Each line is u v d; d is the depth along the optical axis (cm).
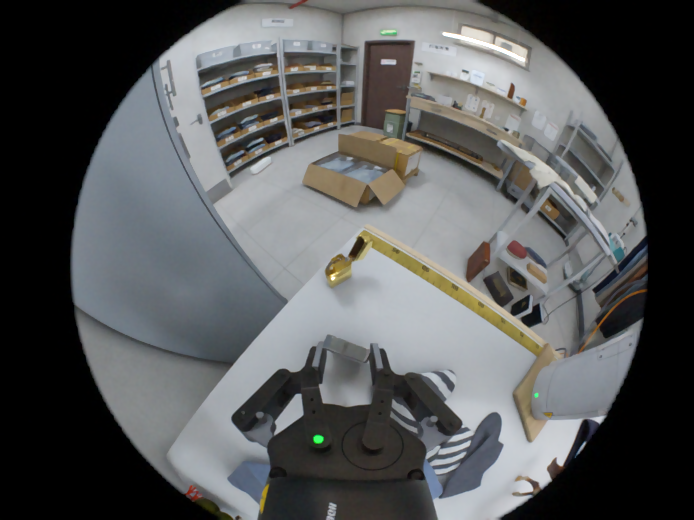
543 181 45.9
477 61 86.0
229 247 37.5
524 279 106.1
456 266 115.1
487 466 6.8
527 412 9.9
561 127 69.5
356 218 135.9
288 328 18.3
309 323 18.8
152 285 19.3
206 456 6.1
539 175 46.4
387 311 19.9
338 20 87.3
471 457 8.5
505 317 19.2
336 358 16.8
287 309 19.5
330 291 21.0
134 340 14.4
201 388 28.8
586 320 68.8
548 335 80.8
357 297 20.8
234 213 140.3
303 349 17.1
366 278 22.2
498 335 17.8
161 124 7.9
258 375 14.9
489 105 138.3
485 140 189.9
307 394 8.2
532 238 142.7
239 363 15.2
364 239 18.0
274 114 173.5
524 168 164.7
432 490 6.0
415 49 118.5
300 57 135.1
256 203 147.3
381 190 134.8
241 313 52.7
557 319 87.2
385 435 5.6
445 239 128.6
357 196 133.0
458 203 158.2
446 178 187.0
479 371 15.5
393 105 241.4
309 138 254.9
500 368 15.3
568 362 8.6
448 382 13.7
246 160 186.1
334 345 12.5
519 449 6.9
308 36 101.3
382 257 24.0
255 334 66.1
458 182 185.4
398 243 25.4
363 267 23.0
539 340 16.5
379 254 24.2
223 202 152.0
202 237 28.9
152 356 18.3
